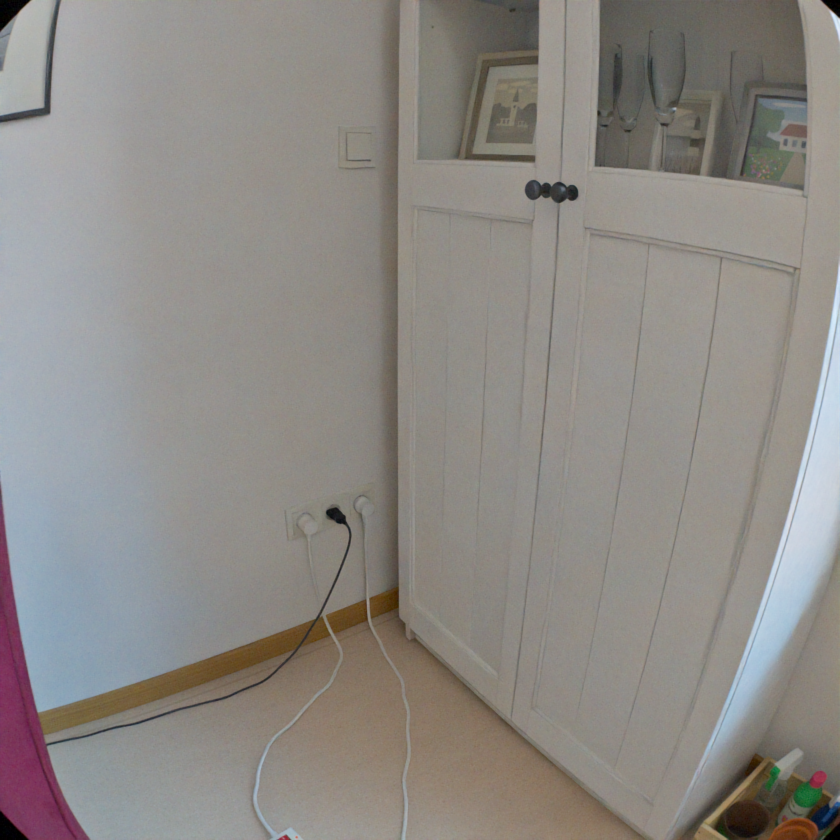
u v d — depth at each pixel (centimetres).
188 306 111.3
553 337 92.1
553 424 95.9
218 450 123.7
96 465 109.7
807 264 59.2
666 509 82.6
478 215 99.8
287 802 108.9
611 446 88.5
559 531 100.2
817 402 62.0
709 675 79.8
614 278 81.8
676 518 81.5
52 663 114.3
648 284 77.7
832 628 93.8
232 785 111.4
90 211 95.6
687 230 70.3
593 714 102.2
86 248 97.3
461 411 115.5
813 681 97.8
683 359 75.9
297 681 139.7
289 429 131.7
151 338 109.0
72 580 112.8
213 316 114.7
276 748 121.2
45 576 109.1
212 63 98.6
